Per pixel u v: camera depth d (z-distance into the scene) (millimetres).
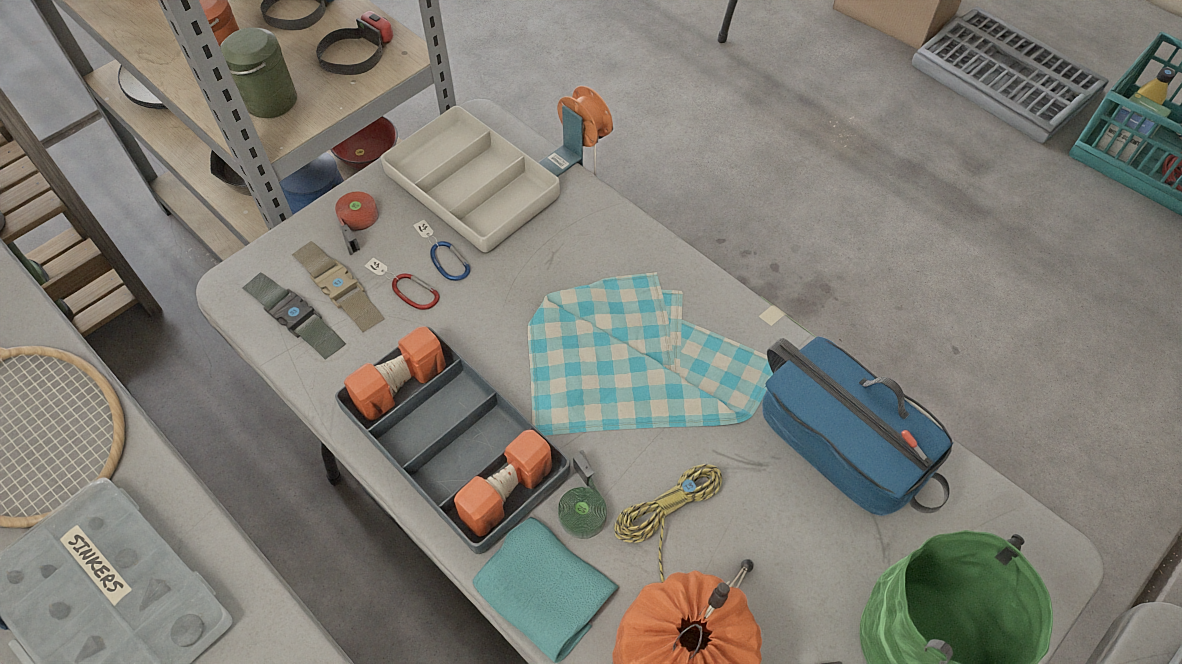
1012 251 2304
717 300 1320
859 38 2757
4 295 1326
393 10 2832
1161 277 2258
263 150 1348
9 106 1630
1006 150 2498
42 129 2545
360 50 1521
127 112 1940
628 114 2577
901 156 2486
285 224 1400
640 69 2681
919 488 1086
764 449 1189
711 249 2308
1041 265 2279
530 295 1325
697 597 936
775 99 2610
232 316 1305
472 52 2723
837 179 2440
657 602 939
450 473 1167
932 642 859
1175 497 1936
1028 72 2655
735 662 911
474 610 1805
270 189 1406
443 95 1570
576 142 1449
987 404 2060
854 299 2222
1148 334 2165
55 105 2598
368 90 1467
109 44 1533
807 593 1084
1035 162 2474
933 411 2051
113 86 1985
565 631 1029
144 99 1919
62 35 1918
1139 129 2345
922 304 2213
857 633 1058
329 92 1465
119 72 1952
